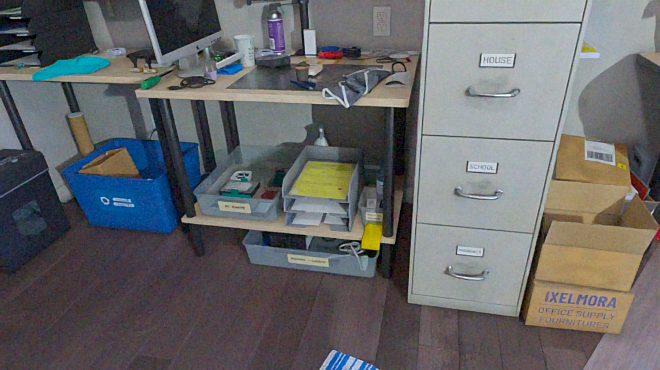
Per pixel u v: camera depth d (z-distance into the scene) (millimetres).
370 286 1646
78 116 2090
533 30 1049
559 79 1090
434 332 1443
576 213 1460
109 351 1426
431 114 1206
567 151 1683
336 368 1332
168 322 1527
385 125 1376
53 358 1410
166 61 1432
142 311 1578
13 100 1879
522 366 1318
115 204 1960
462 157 1248
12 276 1777
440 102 1184
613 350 1353
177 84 1504
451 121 1203
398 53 1712
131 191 1892
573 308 1385
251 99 1382
